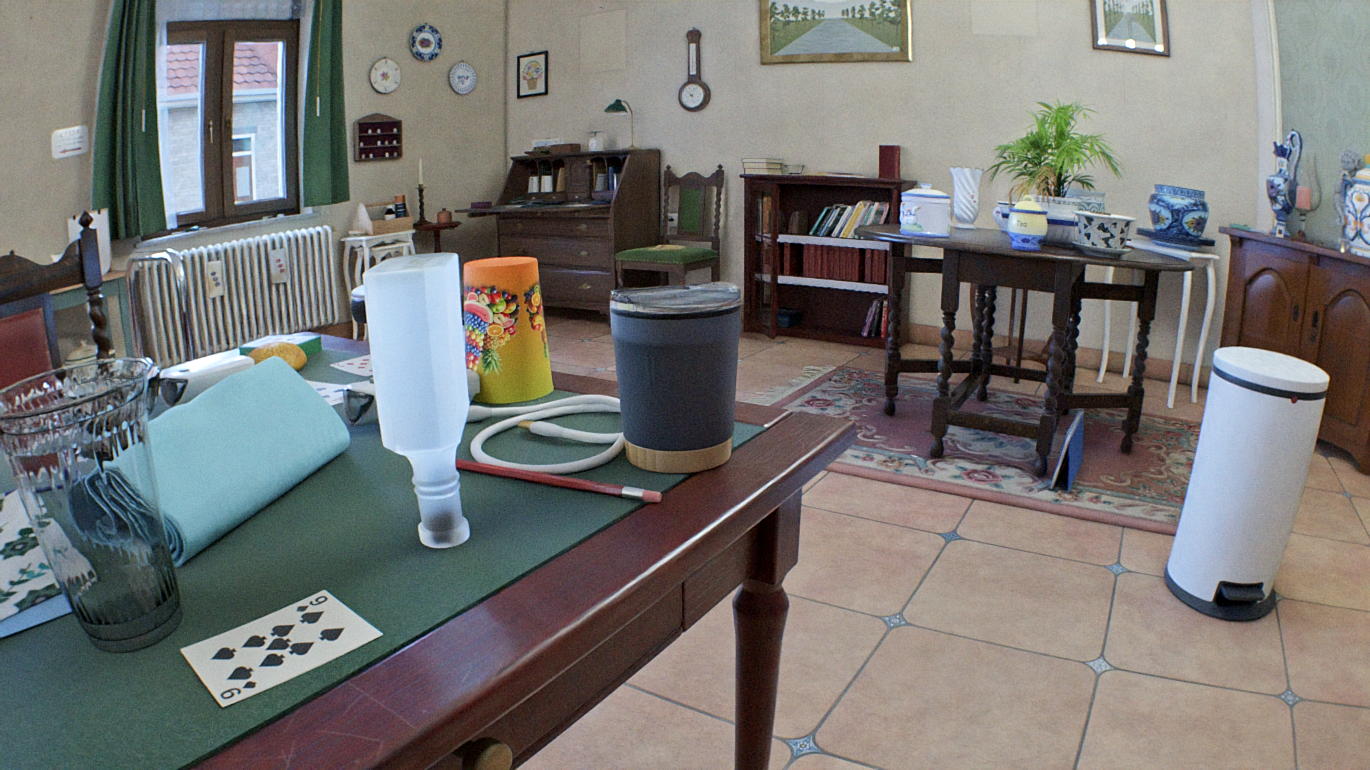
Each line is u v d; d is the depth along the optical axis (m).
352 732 0.258
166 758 0.223
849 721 1.249
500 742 0.334
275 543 0.406
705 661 1.438
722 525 0.448
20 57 2.112
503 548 0.413
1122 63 2.999
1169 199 2.765
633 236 4.415
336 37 3.439
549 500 0.475
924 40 3.485
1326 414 2.300
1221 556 1.436
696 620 0.542
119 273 2.564
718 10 3.997
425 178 4.554
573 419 0.627
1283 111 2.548
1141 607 1.517
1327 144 2.356
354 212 4.155
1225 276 3.053
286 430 0.481
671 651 1.471
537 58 4.723
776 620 0.642
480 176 4.949
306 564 0.385
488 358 0.658
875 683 1.352
